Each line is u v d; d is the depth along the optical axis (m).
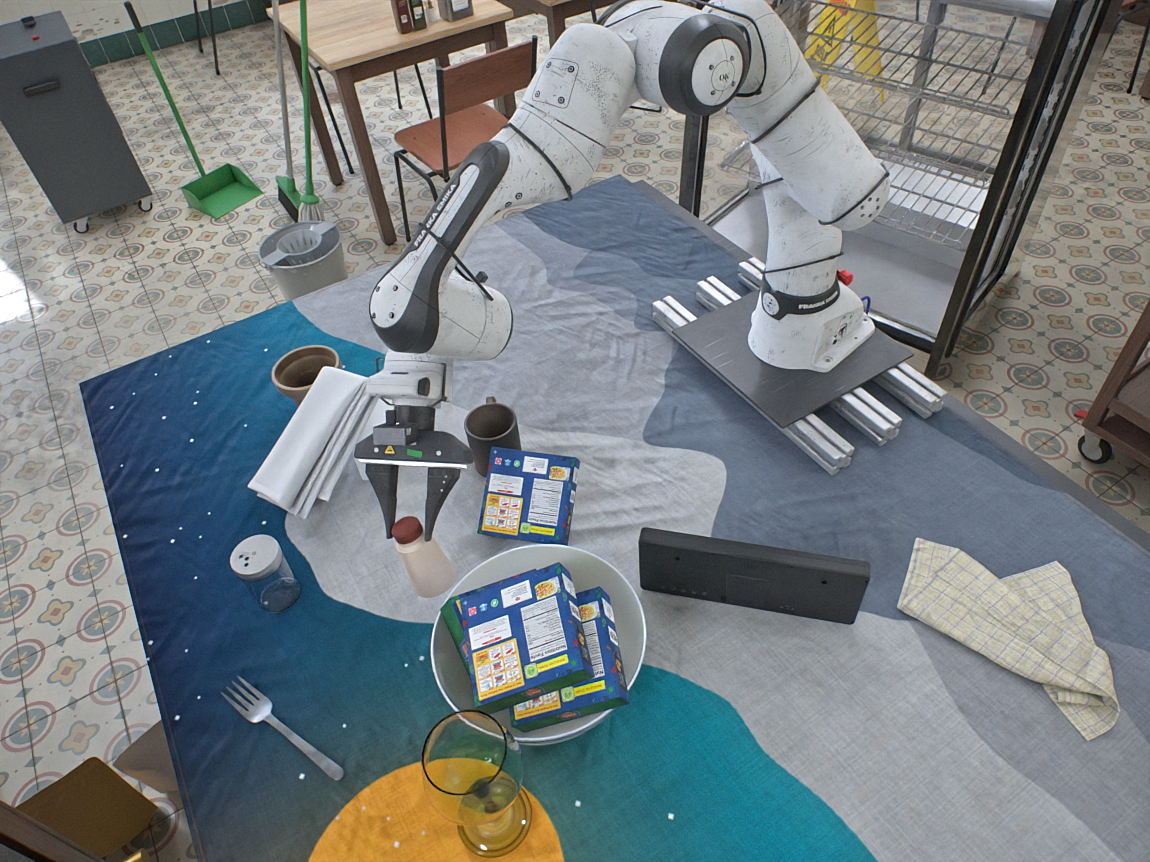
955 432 1.274
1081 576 1.080
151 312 2.952
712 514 1.193
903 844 0.866
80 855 1.097
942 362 2.396
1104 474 2.151
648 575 1.077
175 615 1.129
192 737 1.002
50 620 2.042
